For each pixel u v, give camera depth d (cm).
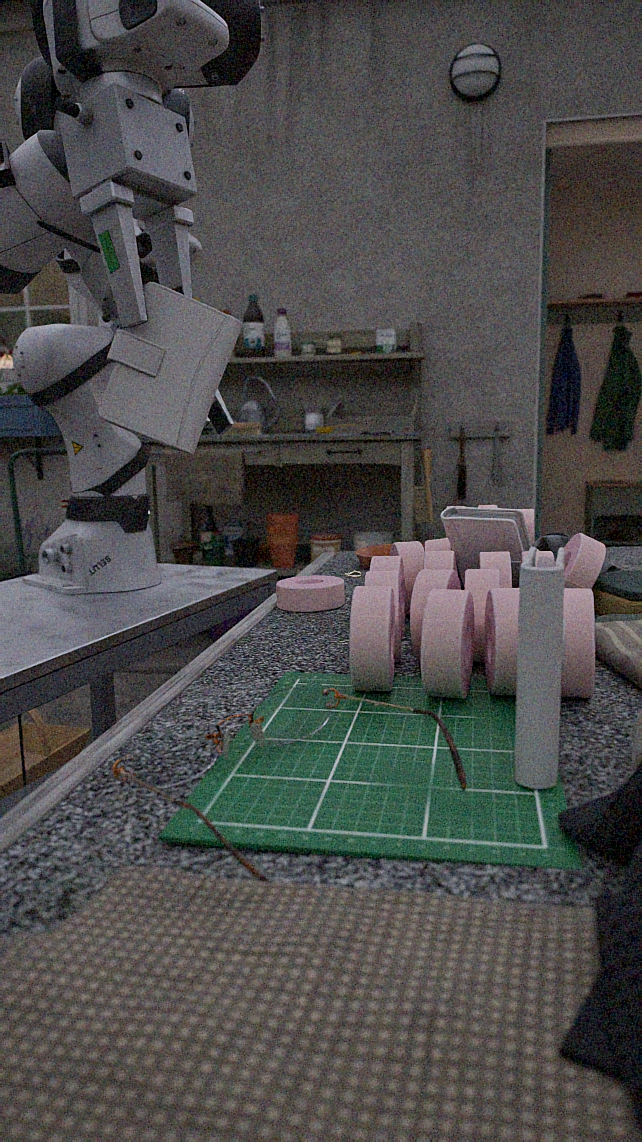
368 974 25.6
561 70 308.3
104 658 94.0
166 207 61.3
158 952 27.2
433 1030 22.9
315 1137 19.7
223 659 63.9
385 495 347.5
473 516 72.0
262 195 335.5
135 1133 20.1
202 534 339.2
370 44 318.6
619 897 24.9
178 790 40.4
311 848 33.6
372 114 322.7
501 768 41.1
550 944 26.6
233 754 43.4
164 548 369.4
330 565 107.2
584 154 477.8
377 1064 22.0
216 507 361.7
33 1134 20.2
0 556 384.6
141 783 36.4
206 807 37.3
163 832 35.0
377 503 348.7
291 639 69.3
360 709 50.0
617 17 302.1
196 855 34.0
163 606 109.4
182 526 359.2
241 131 332.7
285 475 353.7
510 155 316.4
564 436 607.3
